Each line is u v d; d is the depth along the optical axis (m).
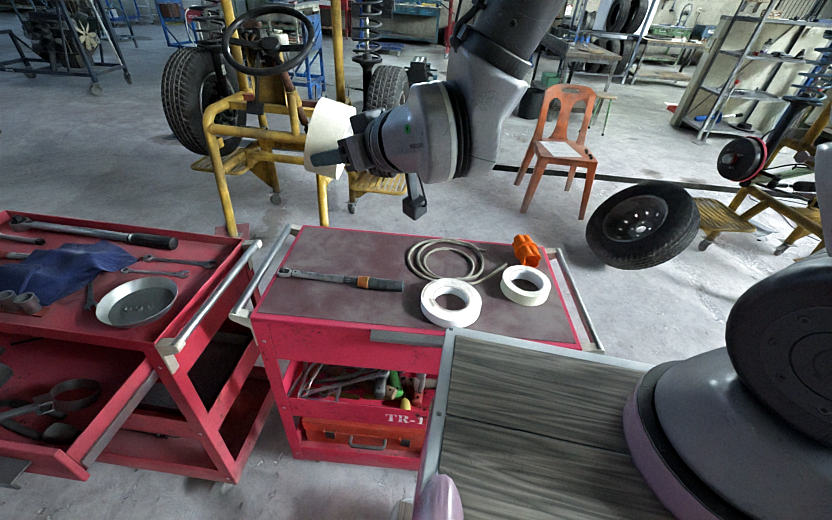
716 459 0.279
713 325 1.904
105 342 0.703
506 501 0.314
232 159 1.966
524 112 4.646
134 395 0.702
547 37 4.999
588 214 2.775
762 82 4.456
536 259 0.924
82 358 0.790
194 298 0.790
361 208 2.638
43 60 4.643
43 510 1.099
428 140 0.297
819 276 0.216
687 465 0.304
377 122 0.379
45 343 0.814
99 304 0.749
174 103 1.845
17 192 2.524
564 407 0.388
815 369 0.225
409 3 9.198
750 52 4.104
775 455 0.245
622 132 4.487
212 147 1.786
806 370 0.229
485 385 0.404
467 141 0.304
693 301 2.046
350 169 0.428
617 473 0.338
